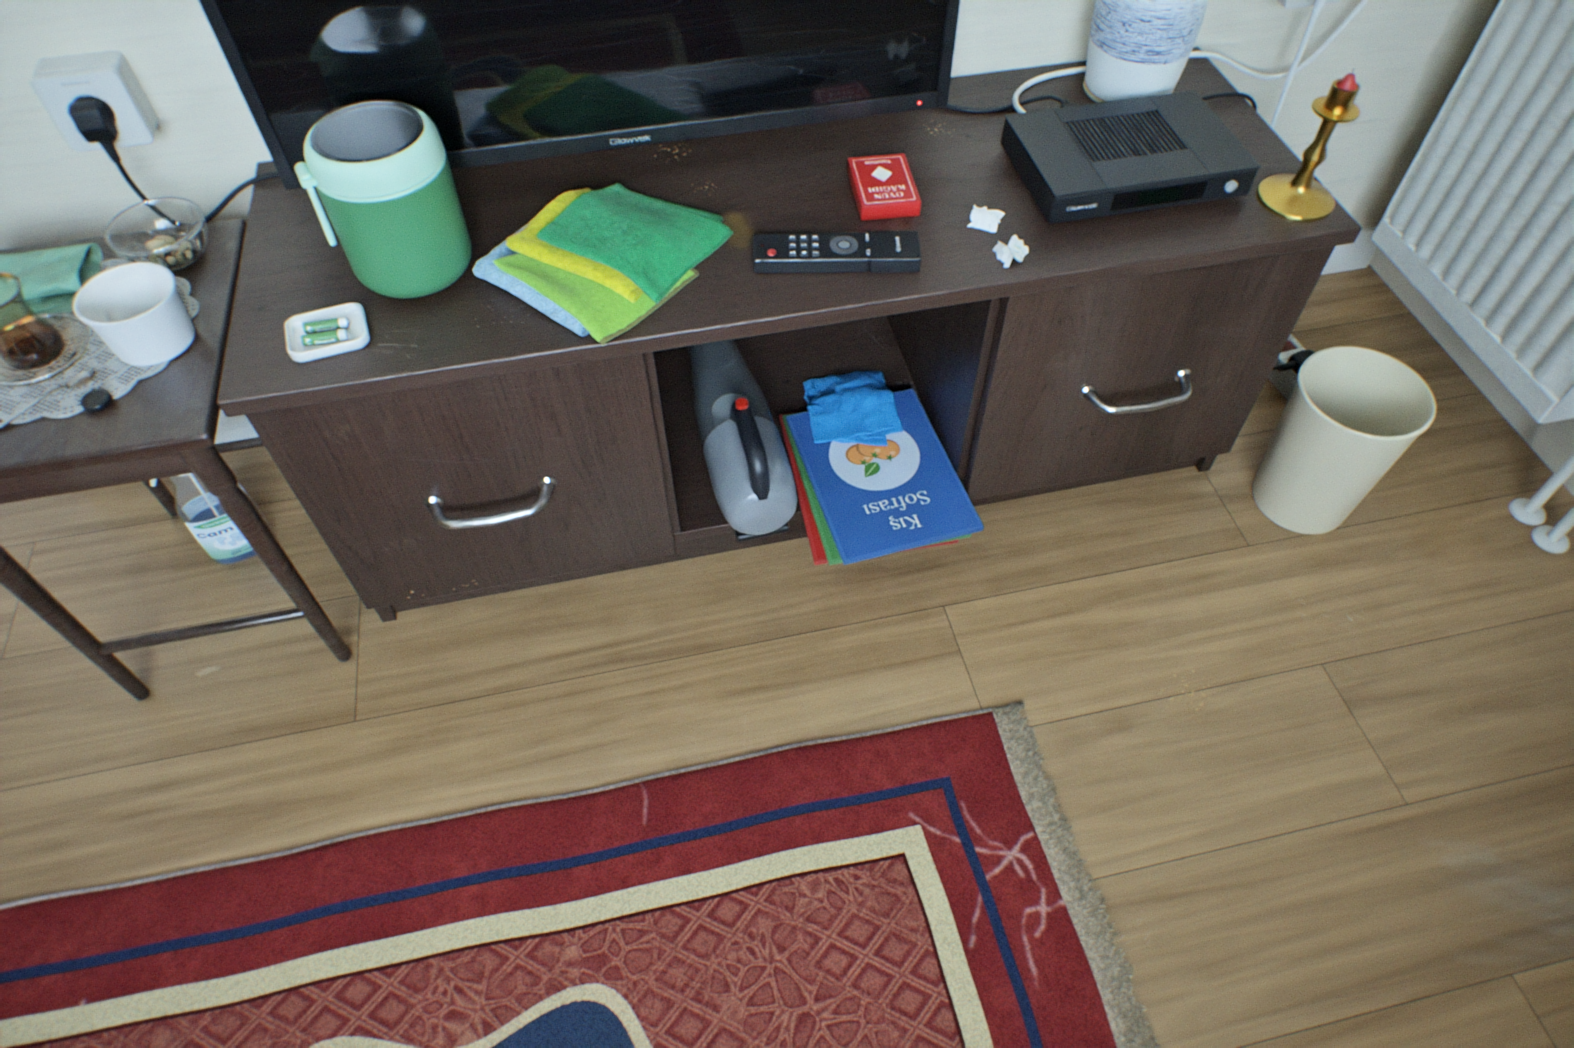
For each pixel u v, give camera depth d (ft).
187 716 4.100
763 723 4.082
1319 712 4.113
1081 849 3.773
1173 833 3.810
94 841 3.790
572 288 3.336
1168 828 3.821
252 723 4.081
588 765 3.973
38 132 3.659
